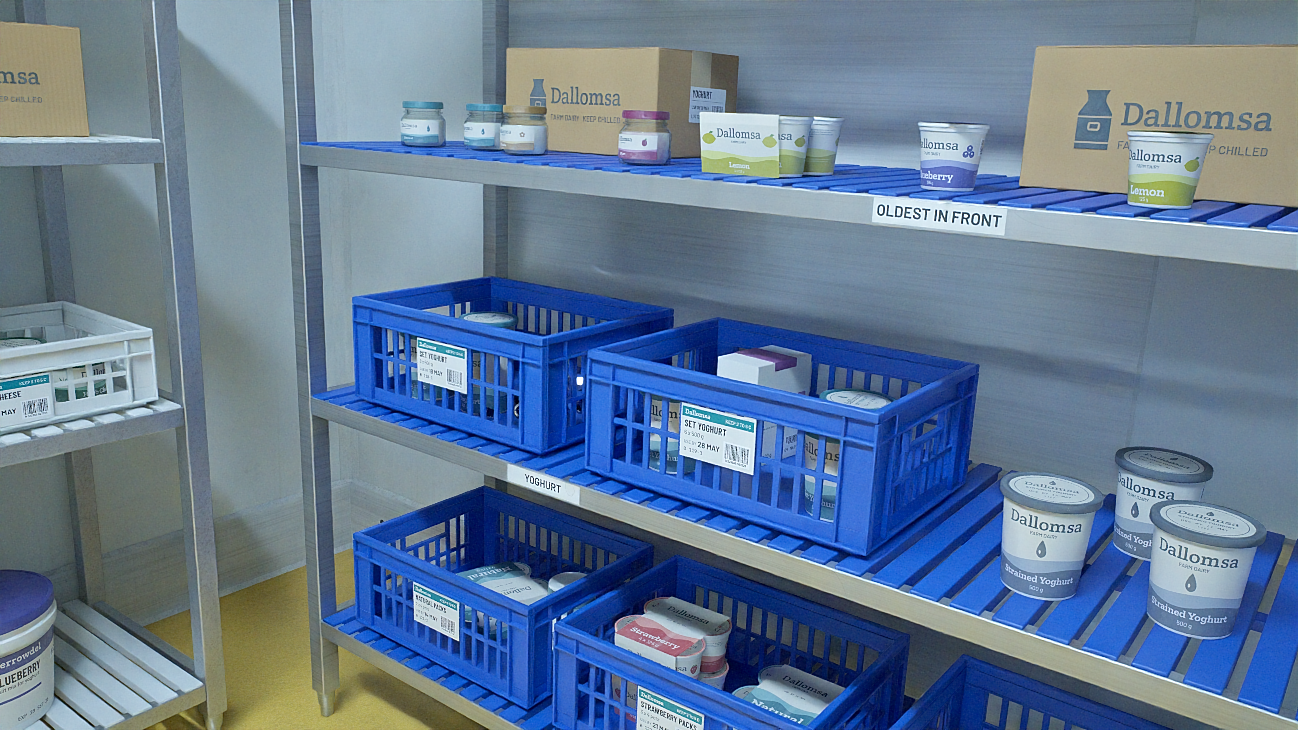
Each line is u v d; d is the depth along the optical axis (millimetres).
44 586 1593
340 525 2458
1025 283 1411
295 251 1601
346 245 2328
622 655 1347
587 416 1312
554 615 1506
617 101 1444
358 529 2469
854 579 1082
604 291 1882
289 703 1842
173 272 1519
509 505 1866
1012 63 1371
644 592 1573
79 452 1866
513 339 1373
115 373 1504
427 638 1619
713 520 1203
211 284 2103
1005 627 988
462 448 1437
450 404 1579
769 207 1067
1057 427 1419
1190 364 1302
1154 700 913
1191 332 1295
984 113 1406
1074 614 1007
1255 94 976
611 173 1188
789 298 1645
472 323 1418
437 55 2044
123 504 2038
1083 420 1396
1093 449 1394
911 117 1470
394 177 2189
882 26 1473
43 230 1766
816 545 1144
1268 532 1228
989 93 1397
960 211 943
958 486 1309
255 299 2190
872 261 1546
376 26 2141
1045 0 1333
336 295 2349
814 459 1172
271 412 2271
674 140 1447
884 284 1540
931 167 1022
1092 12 1301
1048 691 1300
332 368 2380
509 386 1404
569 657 1419
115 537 2037
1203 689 888
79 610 1901
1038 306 1406
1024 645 979
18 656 1509
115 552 2035
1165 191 898
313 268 1610
